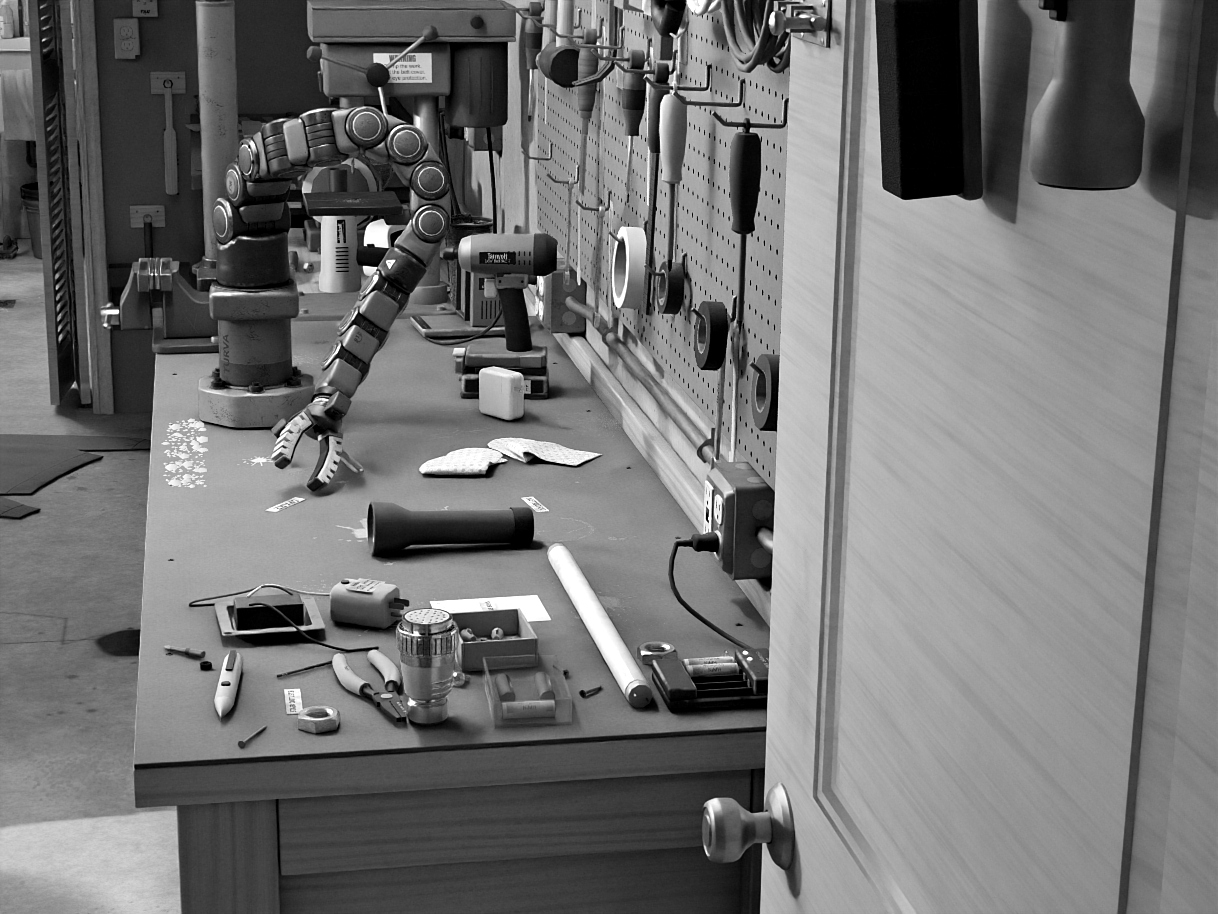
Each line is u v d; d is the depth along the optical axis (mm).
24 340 7590
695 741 2011
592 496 2724
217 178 3060
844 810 1607
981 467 1276
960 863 1337
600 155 3110
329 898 2062
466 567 2451
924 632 1389
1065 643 1159
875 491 1480
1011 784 1246
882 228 1444
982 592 1282
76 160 6478
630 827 2057
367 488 2744
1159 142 1024
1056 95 1014
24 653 4688
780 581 1727
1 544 5406
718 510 2281
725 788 2064
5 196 9440
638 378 2933
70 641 4762
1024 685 1221
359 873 2061
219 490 2727
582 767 1997
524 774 1989
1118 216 1073
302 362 3400
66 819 3900
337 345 2804
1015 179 1206
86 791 4015
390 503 2483
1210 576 983
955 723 1337
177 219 6525
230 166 2955
